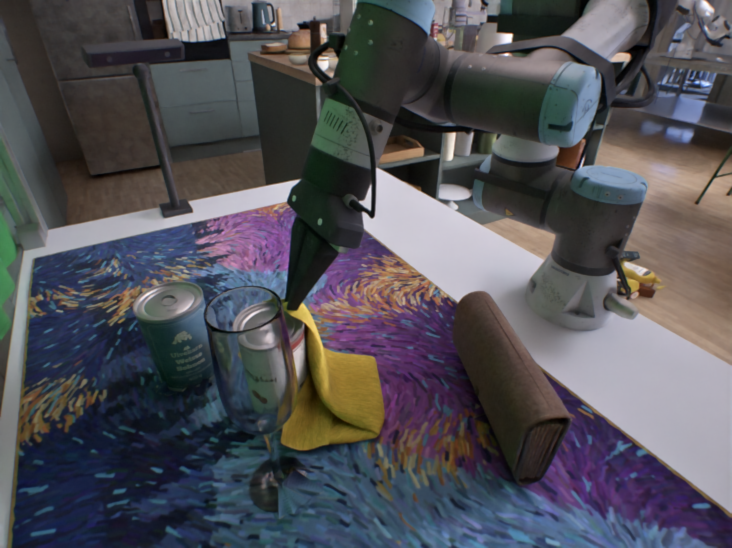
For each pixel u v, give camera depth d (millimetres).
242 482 410
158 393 499
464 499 398
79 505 388
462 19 3615
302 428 448
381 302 653
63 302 646
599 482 412
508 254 779
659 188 3127
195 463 426
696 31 3756
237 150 3708
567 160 2798
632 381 522
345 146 350
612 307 577
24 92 2143
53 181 2219
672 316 1860
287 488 395
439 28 4076
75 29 2684
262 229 852
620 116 5056
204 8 2962
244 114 3525
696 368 541
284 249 786
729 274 2150
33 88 3214
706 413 482
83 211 2718
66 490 400
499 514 386
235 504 392
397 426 466
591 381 522
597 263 561
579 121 331
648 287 2047
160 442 446
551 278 605
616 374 532
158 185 3091
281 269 729
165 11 2863
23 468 418
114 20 2759
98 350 560
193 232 839
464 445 446
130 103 3039
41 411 476
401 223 880
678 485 408
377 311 634
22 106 1998
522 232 2513
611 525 377
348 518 382
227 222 877
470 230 857
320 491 396
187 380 495
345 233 360
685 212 2778
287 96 1921
